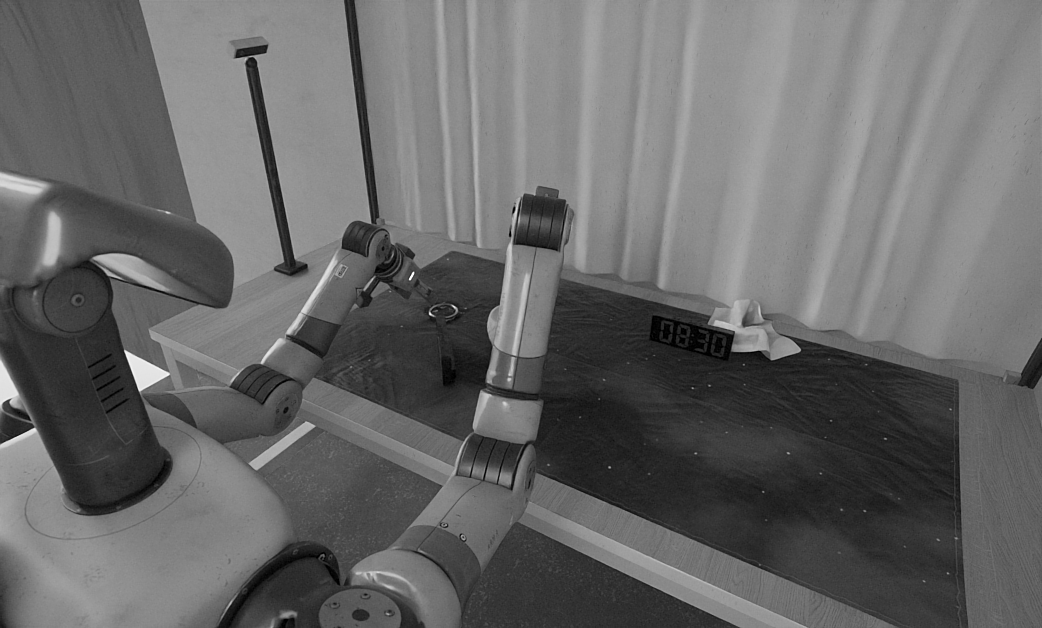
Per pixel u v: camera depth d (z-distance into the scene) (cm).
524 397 75.1
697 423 108.5
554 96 145.5
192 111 227.9
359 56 166.9
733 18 119.6
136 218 39.3
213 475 50.8
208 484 50.0
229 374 126.9
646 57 130.5
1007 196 108.0
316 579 46.9
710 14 120.5
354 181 198.8
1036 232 110.0
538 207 74.9
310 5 177.9
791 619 76.8
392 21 159.9
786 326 135.8
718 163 133.2
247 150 220.6
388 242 109.4
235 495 48.9
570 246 161.9
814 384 117.7
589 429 107.4
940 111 107.4
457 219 174.7
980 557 84.5
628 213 148.2
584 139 145.4
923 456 100.7
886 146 114.9
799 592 80.0
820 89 116.7
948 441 103.6
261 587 45.9
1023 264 112.9
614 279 163.0
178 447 53.8
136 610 40.6
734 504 92.8
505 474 71.3
